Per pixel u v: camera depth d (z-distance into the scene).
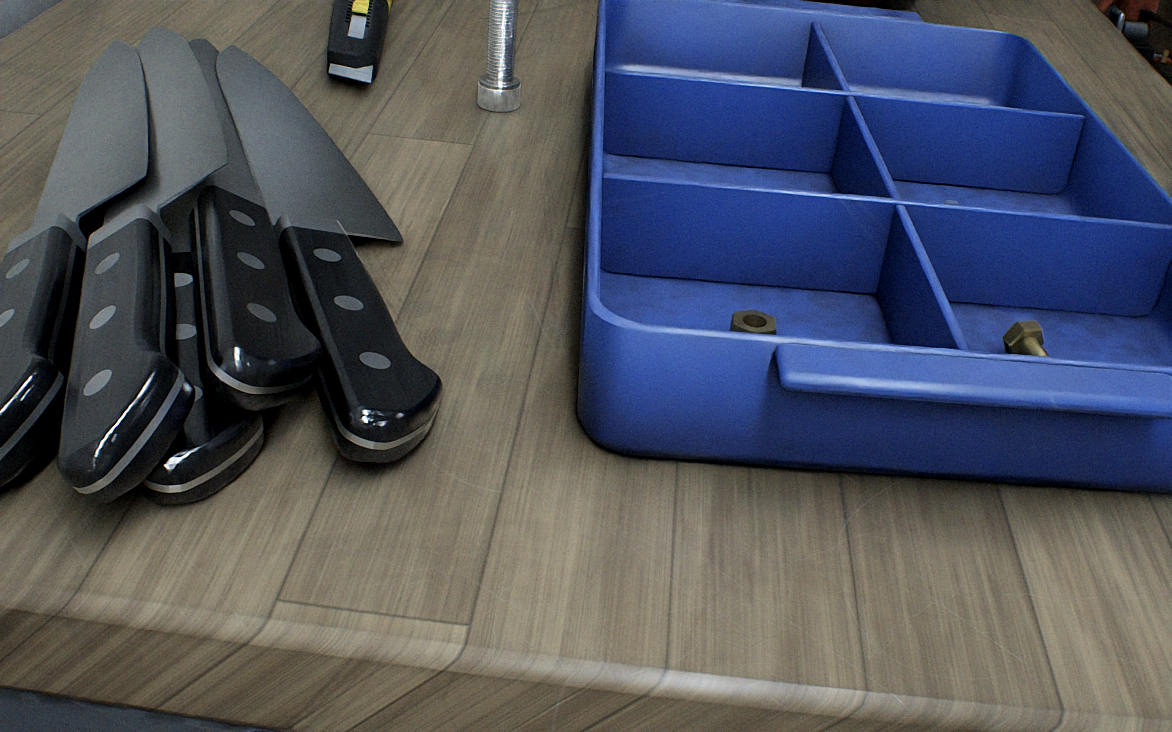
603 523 0.303
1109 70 0.661
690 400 0.313
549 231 0.434
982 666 0.271
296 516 0.294
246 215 0.367
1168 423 0.316
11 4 0.601
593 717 0.266
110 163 0.402
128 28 0.580
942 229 0.394
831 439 0.319
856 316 0.393
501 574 0.284
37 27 0.573
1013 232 0.394
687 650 0.268
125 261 0.330
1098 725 0.259
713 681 0.262
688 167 0.483
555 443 0.329
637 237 0.397
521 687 0.263
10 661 0.273
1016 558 0.304
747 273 0.403
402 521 0.297
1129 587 0.297
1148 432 0.317
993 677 0.268
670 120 0.479
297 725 0.275
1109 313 0.409
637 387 0.312
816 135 0.481
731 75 0.568
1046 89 0.520
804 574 0.293
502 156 0.486
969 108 0.475
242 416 0.301
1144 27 0.865
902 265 0.377
